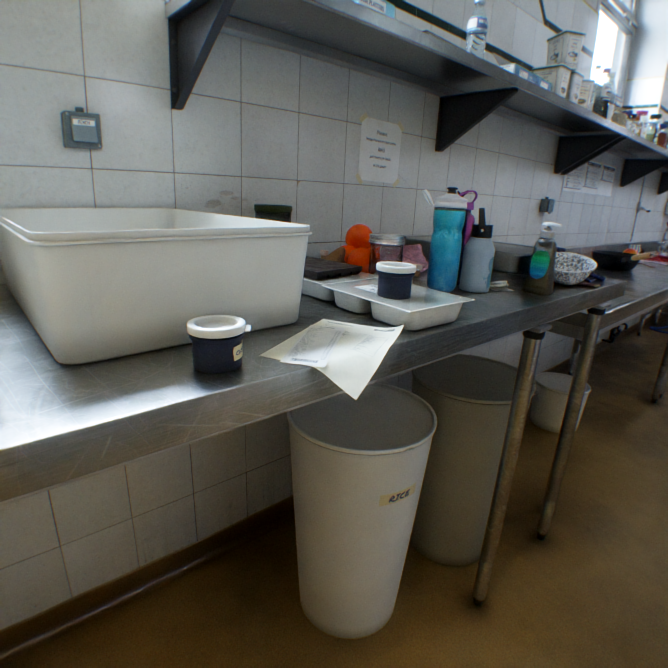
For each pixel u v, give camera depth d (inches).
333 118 55.55
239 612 52.62
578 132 95.51
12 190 35.95
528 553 63.74
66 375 19.52
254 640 49.23
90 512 47.85
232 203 49.64
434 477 57.45
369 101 58.60
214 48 43.69
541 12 79.74
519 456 88.95
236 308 25.48
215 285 24.08
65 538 46.66
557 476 62.47
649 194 151.92
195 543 58.55
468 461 54.48
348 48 50.34
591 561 62.38
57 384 18.59
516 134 84.40
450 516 58.06
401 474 42.21
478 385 56.08
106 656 46.09
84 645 47.05
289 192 54.19
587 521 70.69
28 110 35.17
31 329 25.41
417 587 57.42
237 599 54.38
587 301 46.32
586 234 120.99
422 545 62.29
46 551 45.61
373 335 27.32
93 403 17.16
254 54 46.59
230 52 44.86
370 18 39.30
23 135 35.42
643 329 189.68
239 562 60.10
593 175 113.95
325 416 46.46
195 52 38.72
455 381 57.01
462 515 57.61
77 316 19.80
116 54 38.23
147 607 52.38
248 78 46.90
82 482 46.42
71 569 47.96
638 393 122.00
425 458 44.69
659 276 99.87
